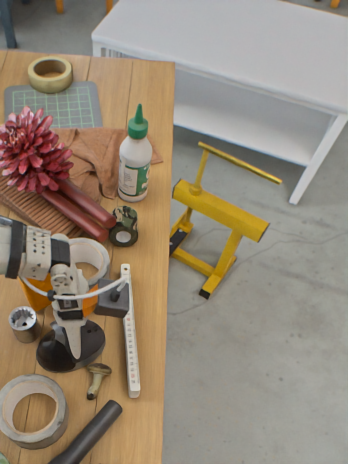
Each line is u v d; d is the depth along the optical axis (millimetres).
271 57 1469
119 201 736
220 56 1470
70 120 823
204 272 1598
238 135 1666
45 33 2301
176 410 1380
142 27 1544
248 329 1512
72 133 752
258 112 1727
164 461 1308
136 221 664
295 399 1398
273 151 1628
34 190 685
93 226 637
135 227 655
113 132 778
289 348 1480
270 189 1808
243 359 1460
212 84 1804
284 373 1439
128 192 711
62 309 481
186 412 1377
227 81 1459
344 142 1938
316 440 1339
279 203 1774
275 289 1587
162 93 864
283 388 1415
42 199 699
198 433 1347
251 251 1664
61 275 416
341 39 1518
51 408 572
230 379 1428
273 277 1610
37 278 429
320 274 1618
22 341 611
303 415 1375
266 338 1496
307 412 1379
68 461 508
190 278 1606
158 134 811
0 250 398
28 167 629
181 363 1453
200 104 1746
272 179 1112
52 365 580
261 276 1612
